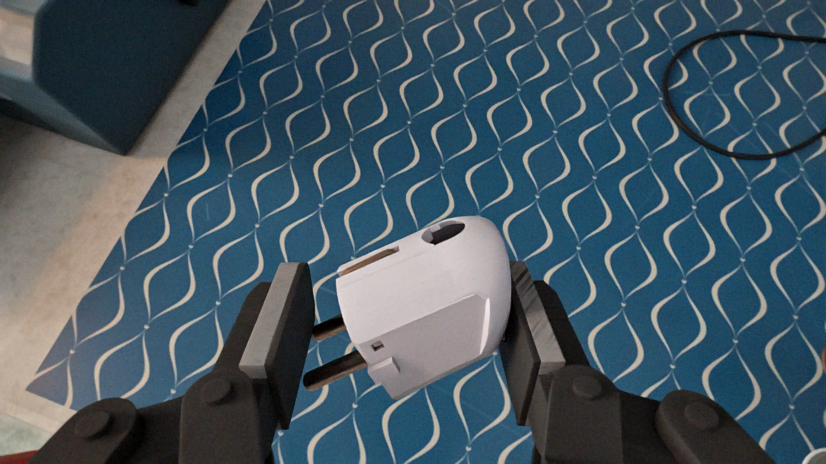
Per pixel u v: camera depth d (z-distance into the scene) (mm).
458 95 349
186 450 68
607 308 291
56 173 325
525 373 91
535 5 383
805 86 354
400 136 336
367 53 363
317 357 279
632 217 314
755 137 337
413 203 316
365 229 309
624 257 303
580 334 285
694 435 72
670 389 273
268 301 100
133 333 283
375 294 95
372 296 95
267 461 87
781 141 336
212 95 348
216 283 295
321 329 120
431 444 262
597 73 358
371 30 372
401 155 330
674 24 376
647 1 385
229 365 89
